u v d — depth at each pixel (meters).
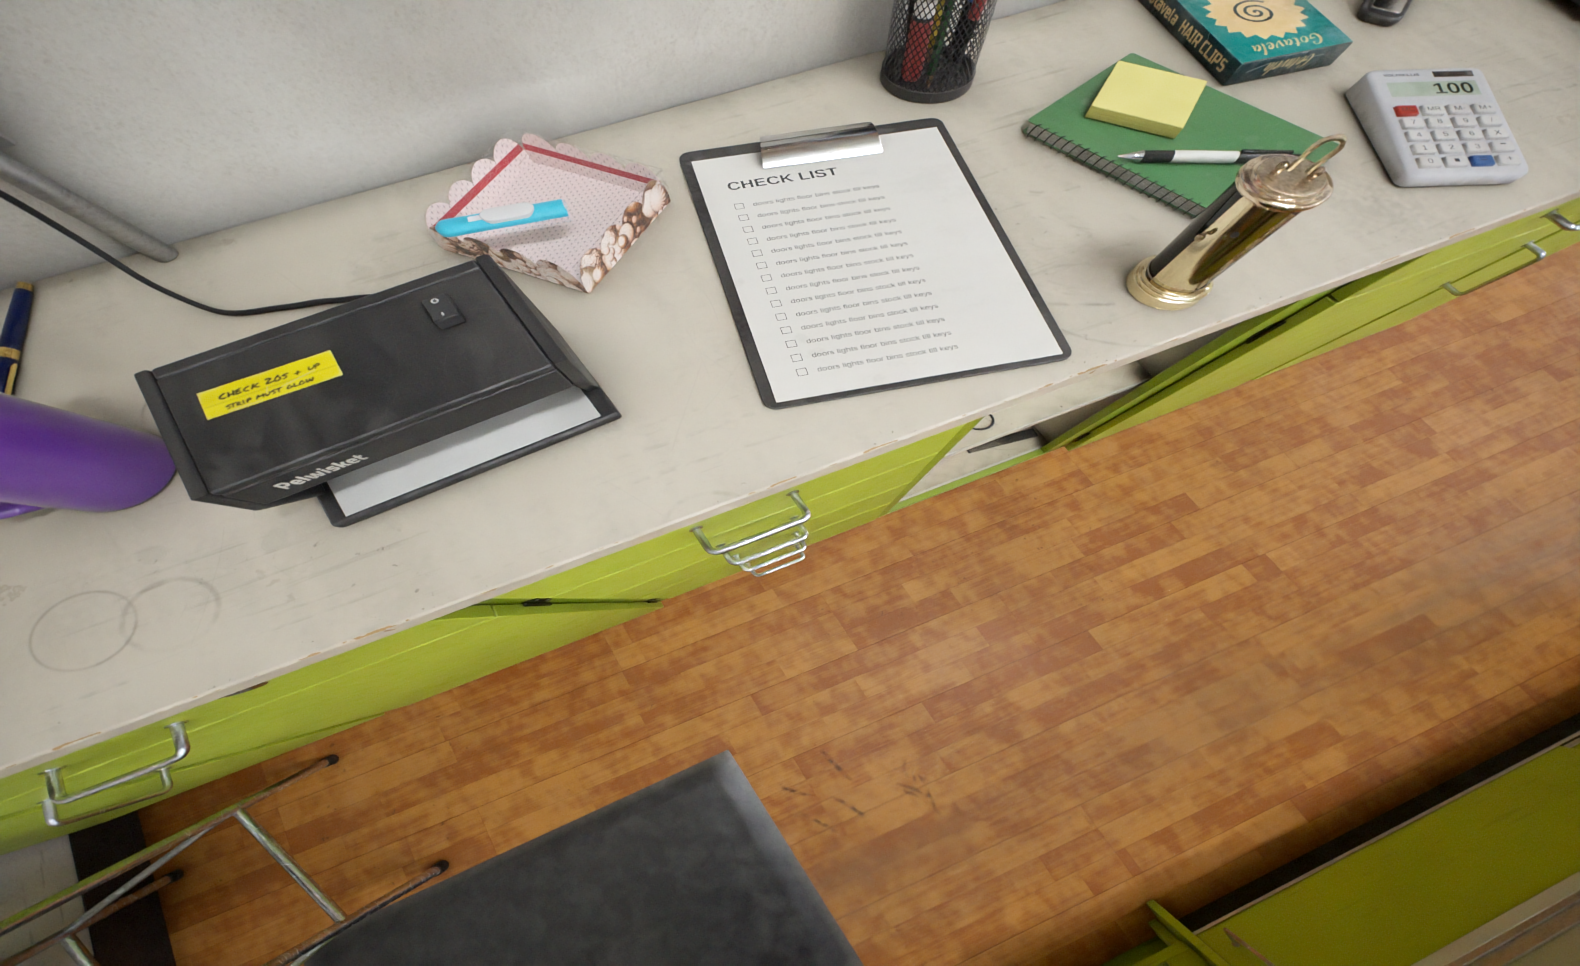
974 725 1.107
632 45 0.383
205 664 0.299
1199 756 1.090
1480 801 0.948
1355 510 1.255
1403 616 1.178
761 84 0.443
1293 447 1.305
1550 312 1.430
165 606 0.309
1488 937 0.728
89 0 0.270
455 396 0.258
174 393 0.258
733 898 1.001
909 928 0.997
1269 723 1.109
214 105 0.327
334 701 0.609
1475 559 1.219
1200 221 0.318
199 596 0.310
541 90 0.388
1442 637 1.164
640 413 0.348
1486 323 1.418
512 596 0.426
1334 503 1.260
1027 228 0.396
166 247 0.379
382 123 0.370
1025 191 0.407
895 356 0.357
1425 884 0.839
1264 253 0.389
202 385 0.259
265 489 0.257
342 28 0.316
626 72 0.398
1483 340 1.402
